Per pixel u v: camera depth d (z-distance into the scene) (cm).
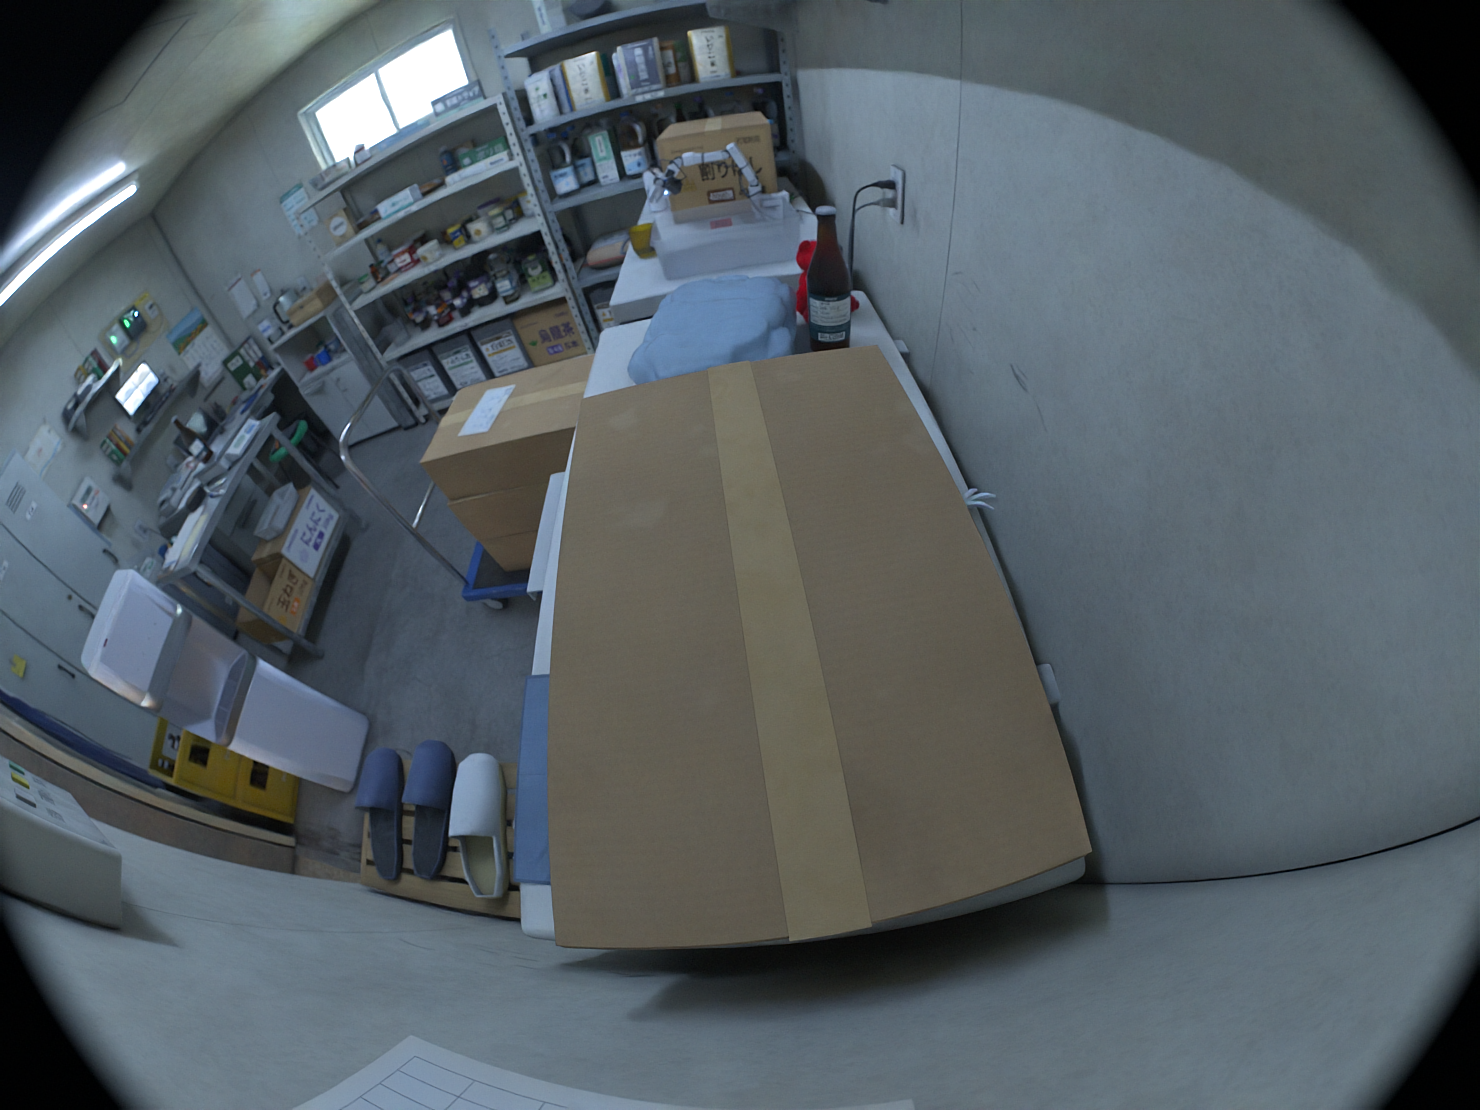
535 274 189.7
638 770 30.8
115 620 48.5
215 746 95.9
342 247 142.1
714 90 150.7
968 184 51.9
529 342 219.4
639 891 26.5
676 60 122.2
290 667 162.2
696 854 27.5
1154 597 36.8
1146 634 38.3
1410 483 9.2
